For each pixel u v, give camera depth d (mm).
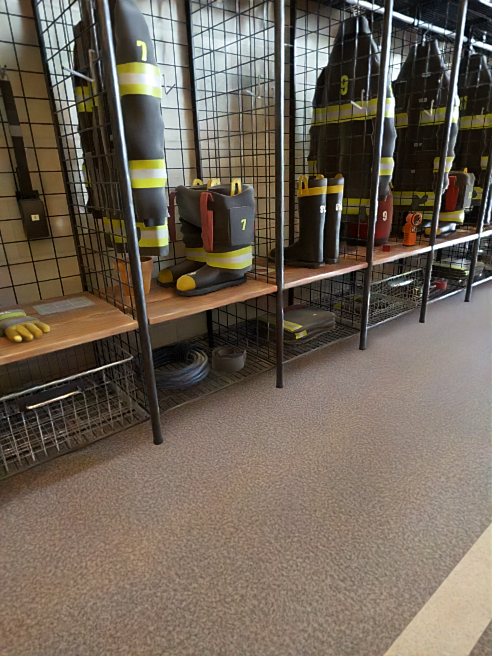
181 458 1361
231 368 1717
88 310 1389
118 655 808
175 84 1706
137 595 923
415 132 2283
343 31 1836
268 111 1999
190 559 1004
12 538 1079
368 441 1415
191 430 1507
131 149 1156
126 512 1150
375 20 2266
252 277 1763
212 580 951
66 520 1130
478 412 1560
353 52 1843
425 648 804
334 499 1172
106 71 1032
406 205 2440
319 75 2004
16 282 1522
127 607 898
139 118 1129
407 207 2445
